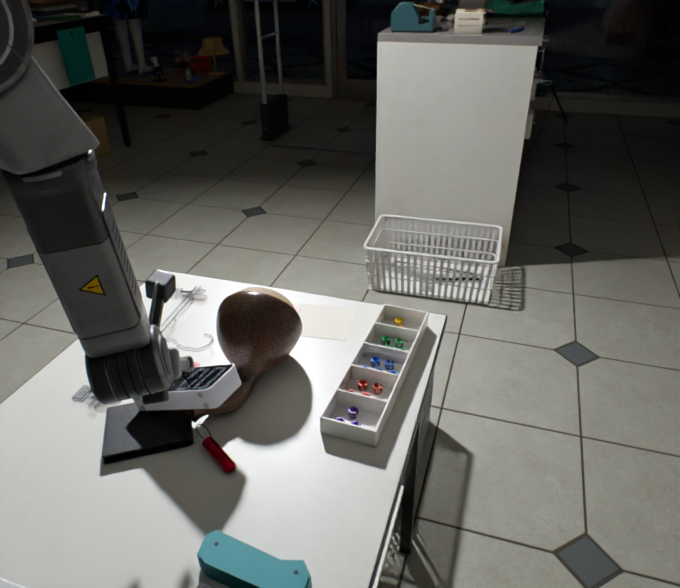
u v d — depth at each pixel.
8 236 2.817
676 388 1.784
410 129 2.291
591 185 3.257
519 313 2.157
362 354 0.911
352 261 2.533
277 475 0.718
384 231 2.559
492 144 2.221
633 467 1.521
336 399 0.817
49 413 0.822
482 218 2.385
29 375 1.895
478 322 2.111
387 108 2.277
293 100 5.154
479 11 2.077
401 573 1.280
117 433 0.765
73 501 0.690
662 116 4.459
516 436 1.624
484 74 2.103
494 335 2.040
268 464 0.734
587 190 3.194
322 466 0.729
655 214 2.903
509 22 2.349
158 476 0.720
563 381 1.822
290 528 0.653
